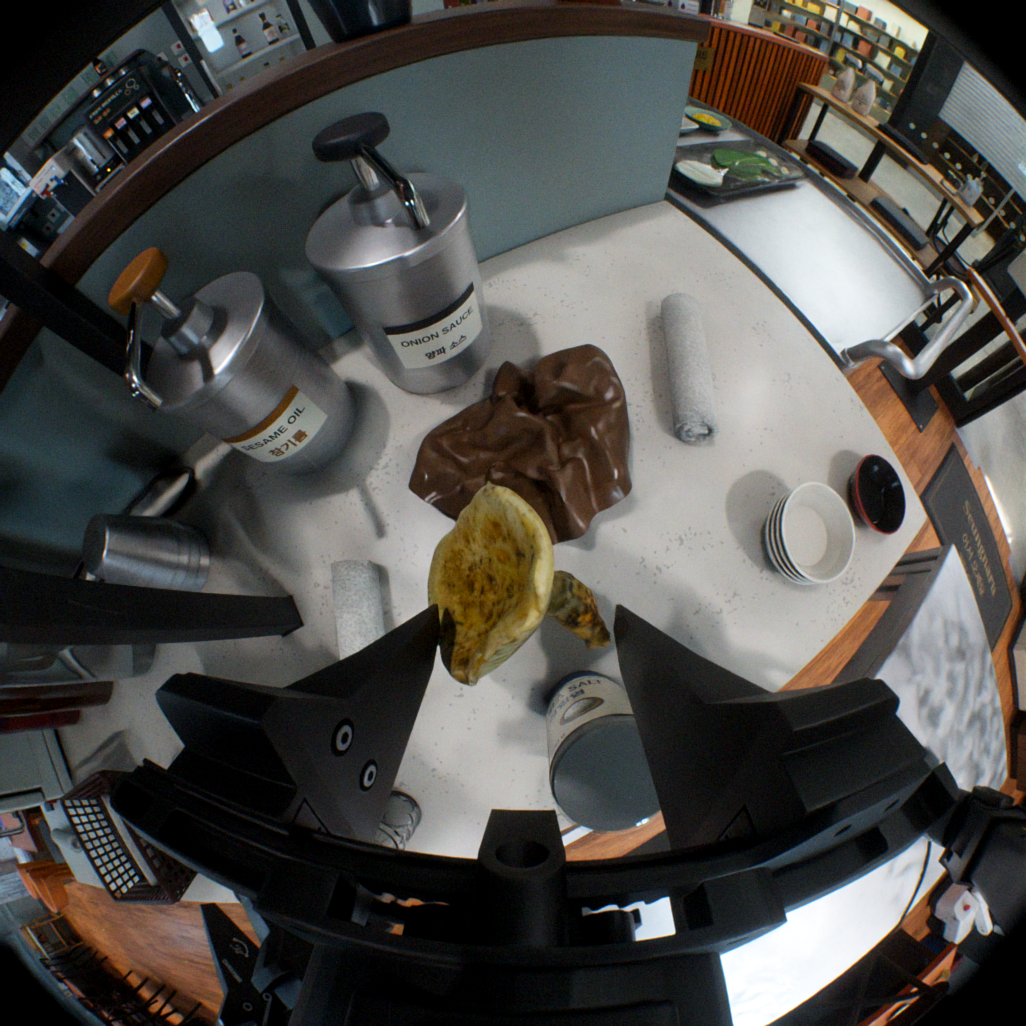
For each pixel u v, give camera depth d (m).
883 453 0.264
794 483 0.269
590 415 0.245
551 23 0.131
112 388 0.221
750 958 0.140
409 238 0.173
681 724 0.070
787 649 0.239
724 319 0.313
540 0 0.134
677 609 0.258
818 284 0.374
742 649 0.245
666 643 0.089
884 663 0.206
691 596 0.259
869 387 1.186
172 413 0.176
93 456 0.253
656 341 0.312
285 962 0.050
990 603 0.842
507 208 0.306
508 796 0.236
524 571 0.099
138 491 0.336
